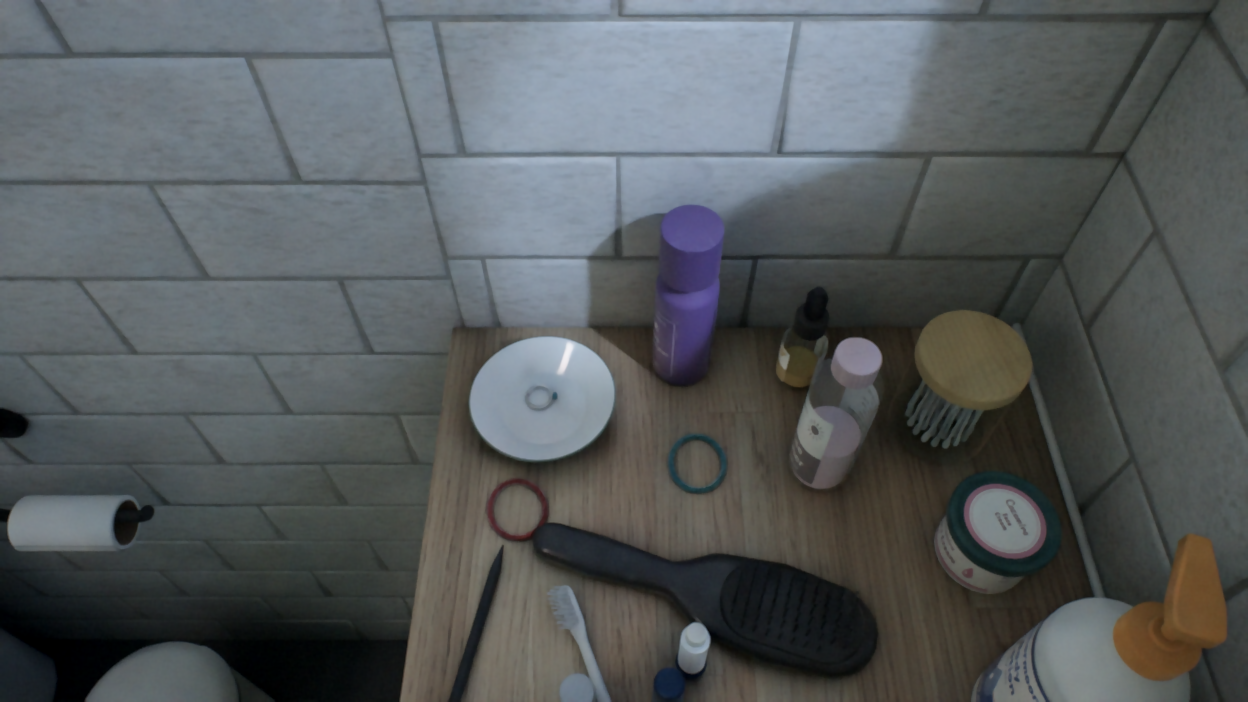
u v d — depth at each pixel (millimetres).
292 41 505
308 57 516
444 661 573
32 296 698
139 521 844
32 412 845
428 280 683
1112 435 586
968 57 513
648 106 543
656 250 651
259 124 555
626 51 510
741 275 675
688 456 658
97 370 784
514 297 697
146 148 571
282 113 548
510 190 601
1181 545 406
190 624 1366
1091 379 612
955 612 590
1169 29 498
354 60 517
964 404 582
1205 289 489
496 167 584
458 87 531
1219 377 481
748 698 559
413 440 887
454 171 587
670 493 640
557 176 590
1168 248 523
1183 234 509
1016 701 484
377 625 1366
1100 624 445
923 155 577
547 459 629
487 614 588
